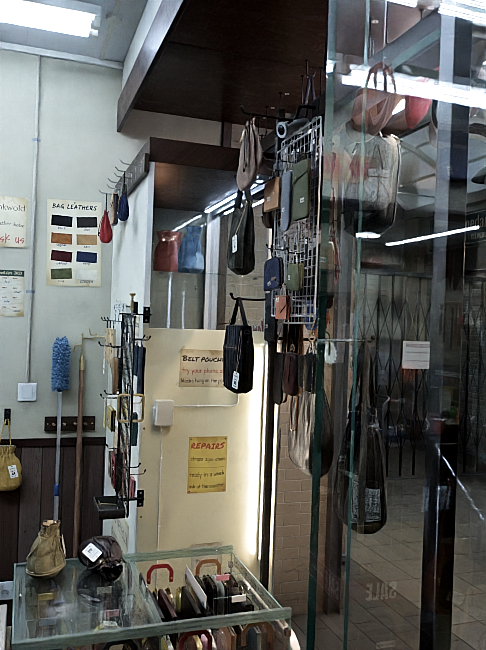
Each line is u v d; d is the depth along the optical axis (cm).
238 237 218.4
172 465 232.6
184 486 234.2
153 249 324.0
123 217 241.1
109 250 316.6
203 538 236.8
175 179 257.2
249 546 243.0
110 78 315.9
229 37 236.2
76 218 310.9
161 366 230.9
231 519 240.4
